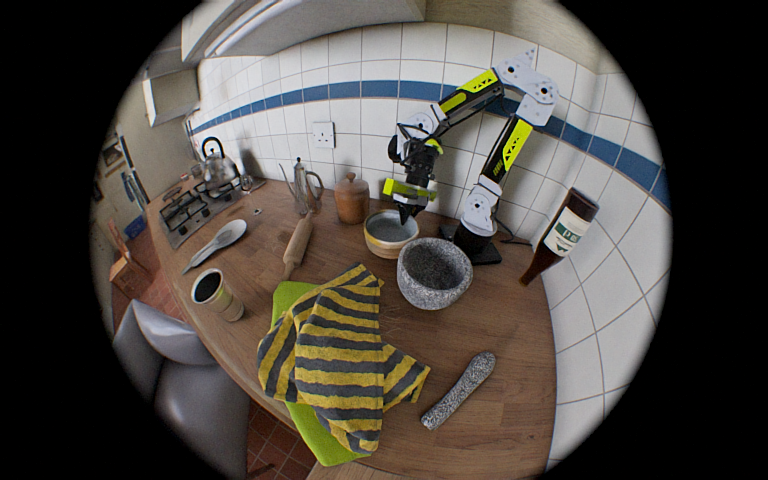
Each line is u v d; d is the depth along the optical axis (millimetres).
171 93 372
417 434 146
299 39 297
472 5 157
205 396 306
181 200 572
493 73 188
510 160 254
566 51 127
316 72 383
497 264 393
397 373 193
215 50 163
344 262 390
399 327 282
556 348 207
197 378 347
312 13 177
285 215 520
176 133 708
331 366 183
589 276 189
